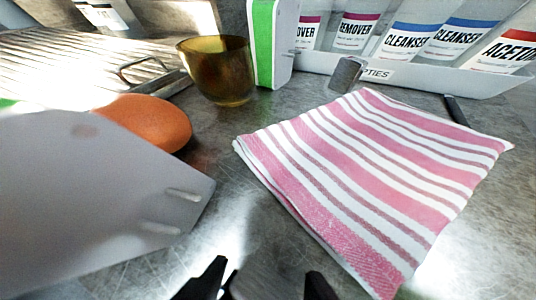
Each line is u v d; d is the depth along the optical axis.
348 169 0.131
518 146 0.159
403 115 0.175
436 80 0.209
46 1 0.400
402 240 0.088
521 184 0.131
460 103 0.210
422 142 0.147
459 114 0.185
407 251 0.084
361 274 0.076
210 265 0.064
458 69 0.189
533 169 0.141
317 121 0.167
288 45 0.191
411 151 0.141
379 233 0.092
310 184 0.120
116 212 0.053
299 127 0.157
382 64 0.216
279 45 0.175
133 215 0.060
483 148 0.130
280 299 0.065
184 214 0.095
